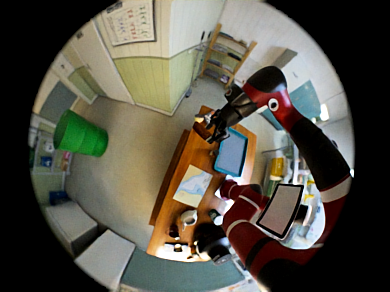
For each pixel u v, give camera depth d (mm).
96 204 830
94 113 1148
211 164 669
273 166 1422
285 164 1147
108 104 1266
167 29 209
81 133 533
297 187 168
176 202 564
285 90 98
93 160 1008
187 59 761
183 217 488
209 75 1710
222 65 1393
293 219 99
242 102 177
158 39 287
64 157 565
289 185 215
